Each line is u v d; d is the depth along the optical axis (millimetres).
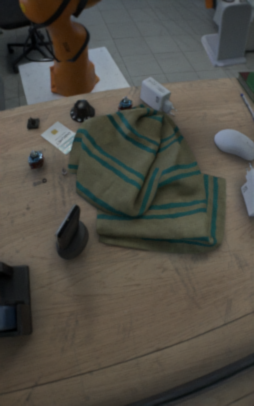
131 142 532
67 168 520
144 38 2239
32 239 453
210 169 552
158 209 495
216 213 506
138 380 371
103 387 362
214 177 542
